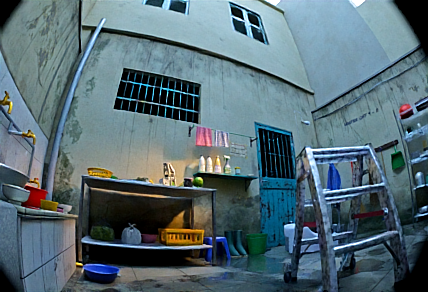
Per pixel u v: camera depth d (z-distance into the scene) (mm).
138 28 3052
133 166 2398
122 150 2397
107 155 2300
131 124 2540
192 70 3211
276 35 4826
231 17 4329
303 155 1000
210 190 2027
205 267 1746
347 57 3575
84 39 2573
